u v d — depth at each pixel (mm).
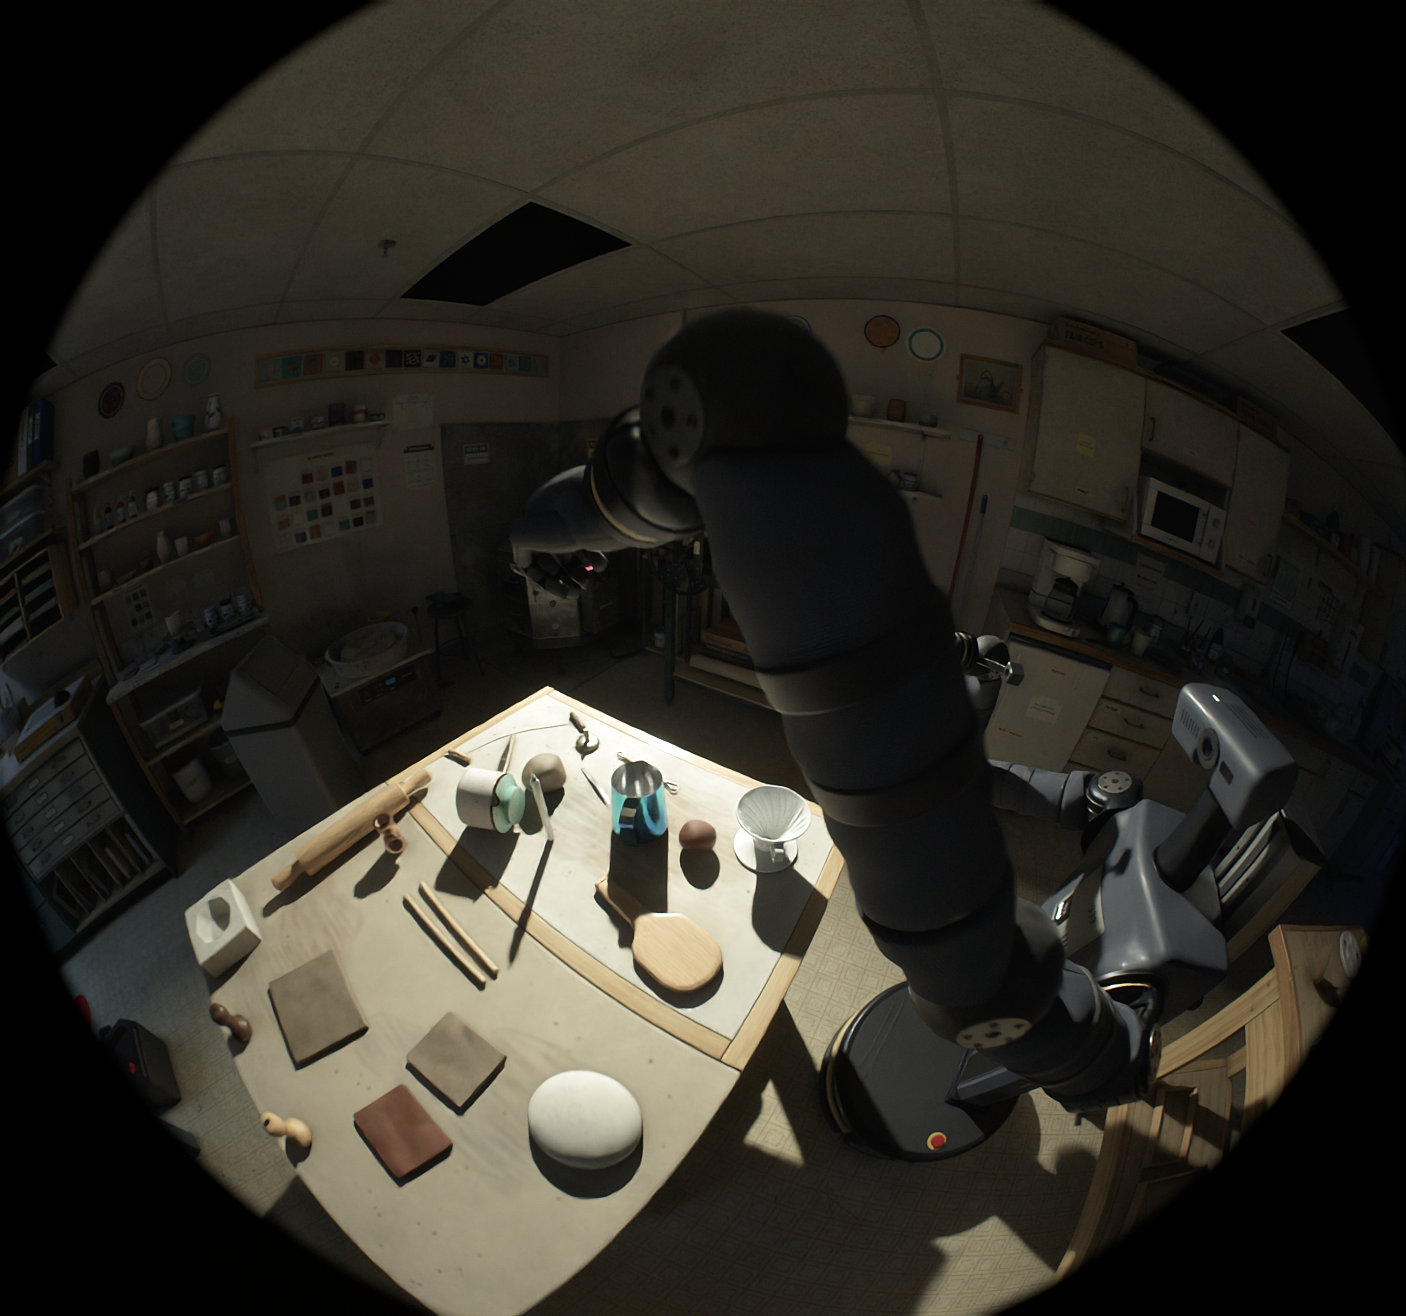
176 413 695
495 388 2378
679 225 1092
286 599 1594
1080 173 290
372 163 362
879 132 456
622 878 569
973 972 123
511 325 2184
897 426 1680
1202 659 1082
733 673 2231
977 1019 127
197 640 1021
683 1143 239
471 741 814
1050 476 1335
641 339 2357
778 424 107
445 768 731
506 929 464
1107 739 1319
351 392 1560
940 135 397
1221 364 606
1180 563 1259
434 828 598
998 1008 124
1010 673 479
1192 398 791
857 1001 967
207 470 922
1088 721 1318
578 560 324
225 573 1226
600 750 832
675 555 1924
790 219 1001
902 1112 495
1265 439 579
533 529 220
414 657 1888
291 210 351
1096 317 952
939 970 130
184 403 716
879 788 120
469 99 281
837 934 1196
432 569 2433
